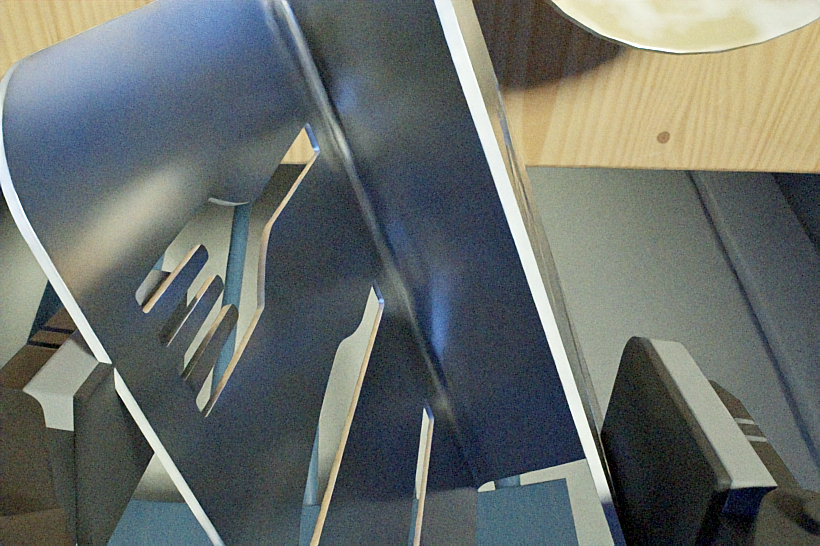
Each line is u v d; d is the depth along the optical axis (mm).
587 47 329
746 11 265
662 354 108
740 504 82
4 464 65
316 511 491
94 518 84
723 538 81
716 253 931
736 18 265
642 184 1017
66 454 77
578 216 965
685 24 266
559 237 935
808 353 797
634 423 108
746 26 262
